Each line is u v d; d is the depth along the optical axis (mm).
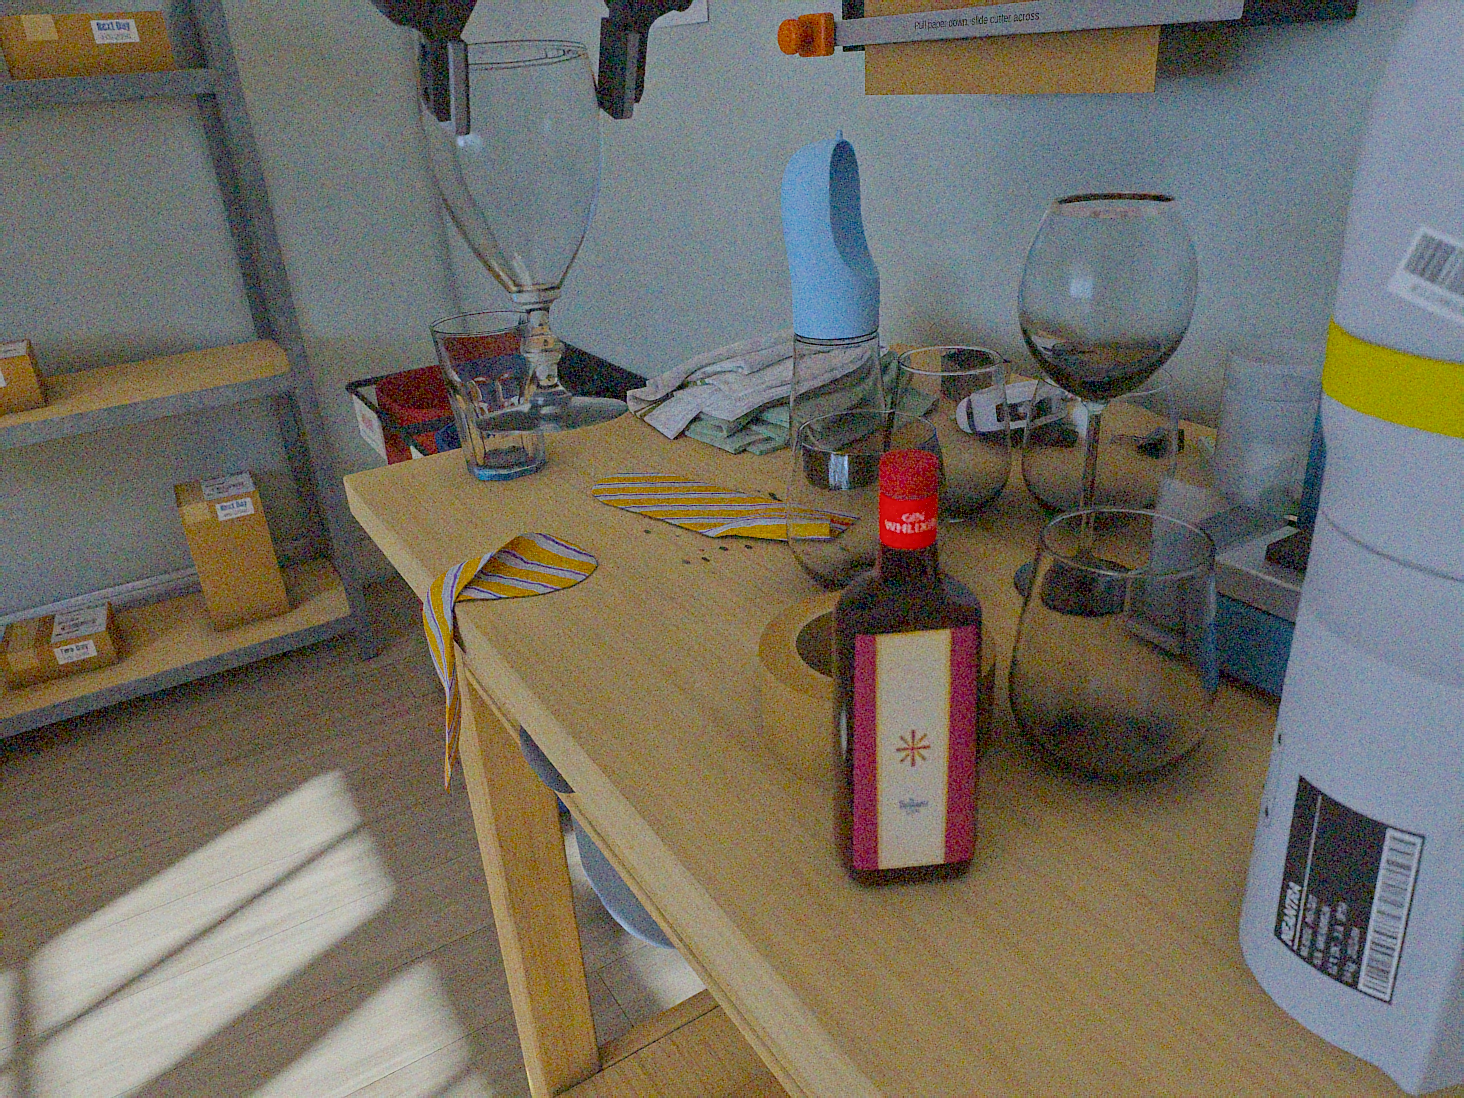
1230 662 525
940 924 403
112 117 2162
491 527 779
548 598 670
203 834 1887
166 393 2035
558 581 686
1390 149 252
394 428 1792
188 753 2121
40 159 2123
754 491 810
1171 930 393
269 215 2005
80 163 2160
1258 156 810
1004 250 1057
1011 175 1023
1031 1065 345
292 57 2295
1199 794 461
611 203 1774
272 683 2347
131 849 1862
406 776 2004
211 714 2247
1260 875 363
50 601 2402
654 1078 1149
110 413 1979
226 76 1894
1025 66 768
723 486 823
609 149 1727
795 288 754
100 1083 1425
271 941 1641
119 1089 1415
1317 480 539
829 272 729
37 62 1820
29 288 2185
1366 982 328
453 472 892
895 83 886
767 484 821
